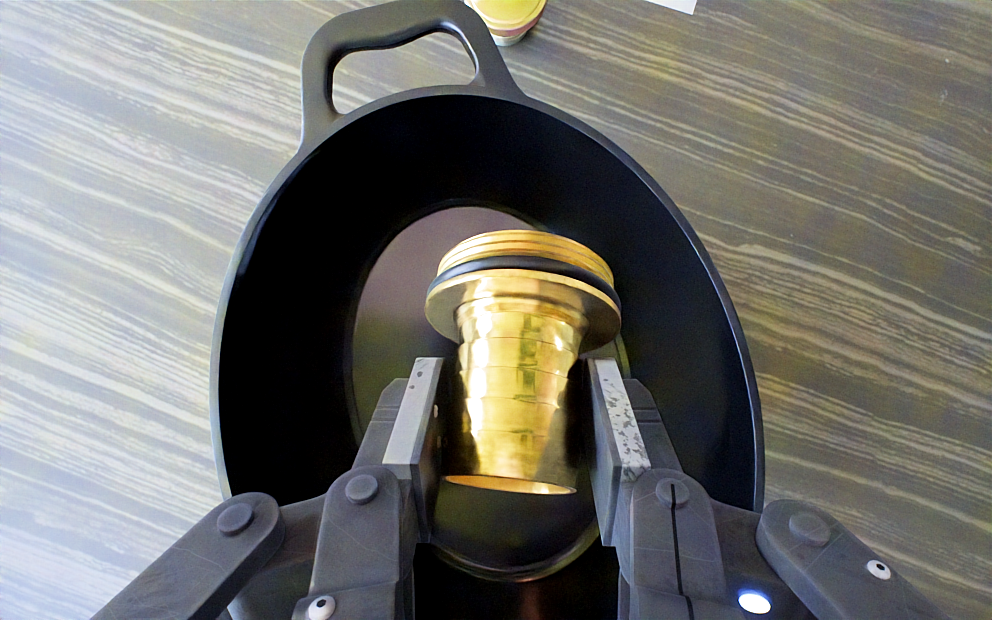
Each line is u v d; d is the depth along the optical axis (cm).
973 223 32.9
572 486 10.0
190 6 32.4
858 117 32.7
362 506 7.6
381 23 21.2
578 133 21.6
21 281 32.9
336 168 23.4
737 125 32.7
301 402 27.6
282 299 25.1
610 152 21.4
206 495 33.3
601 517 9.5
